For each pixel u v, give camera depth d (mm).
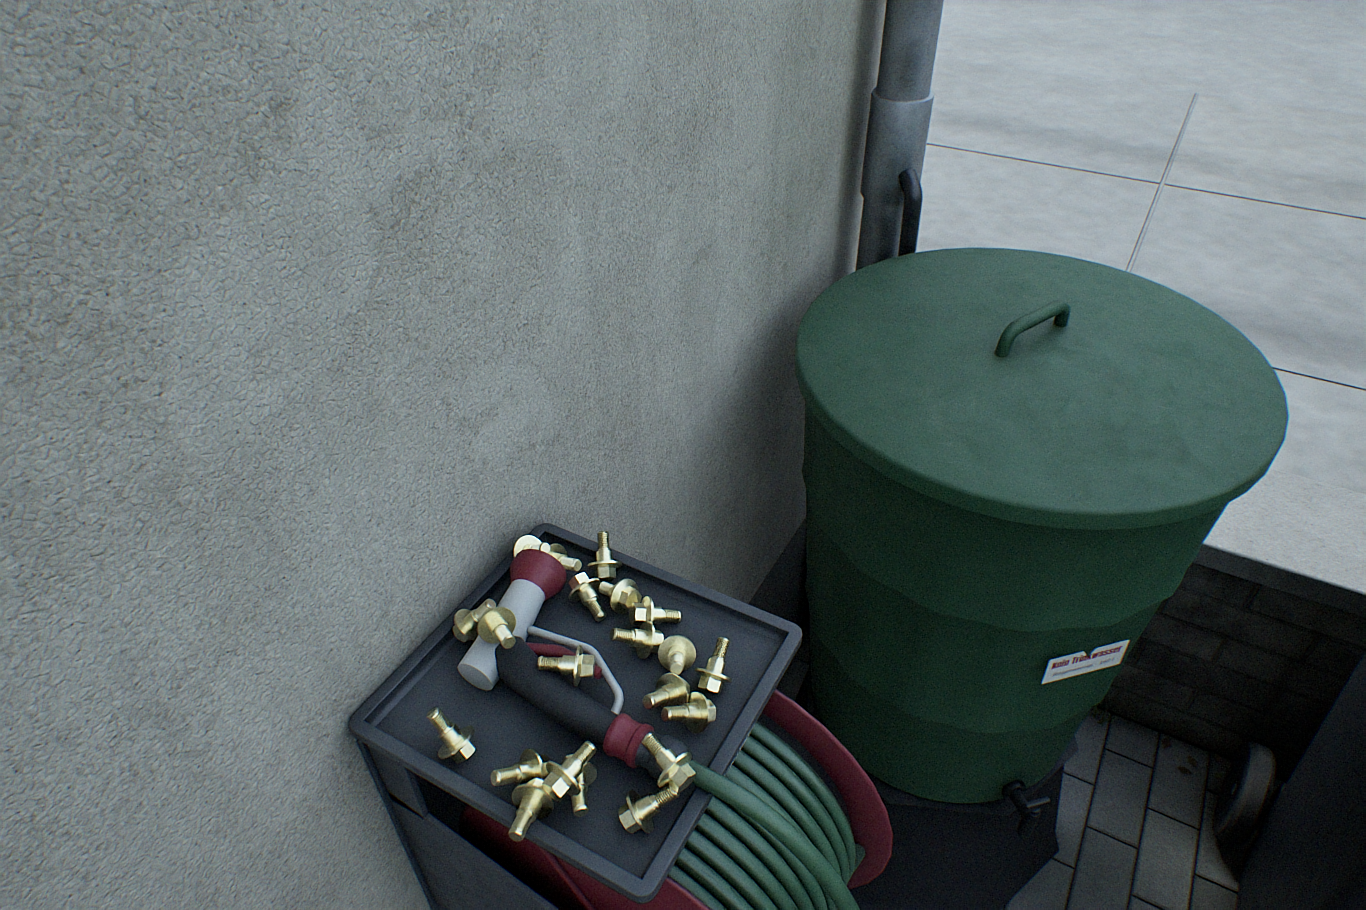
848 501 1174
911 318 1236
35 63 411
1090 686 1286
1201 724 1893
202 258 513
